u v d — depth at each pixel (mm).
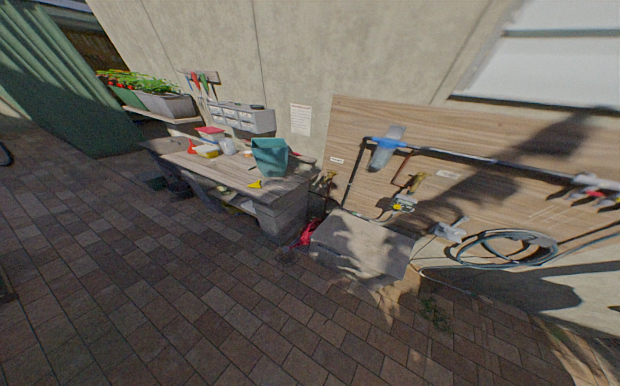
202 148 1261
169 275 1216
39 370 809
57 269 1197
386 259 976
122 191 1960
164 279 1191
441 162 777
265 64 885
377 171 974
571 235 724
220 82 1116
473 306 1190
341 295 1187
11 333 908
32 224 1497
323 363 898
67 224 1521
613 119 492
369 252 1008
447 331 1056
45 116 2007
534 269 932
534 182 663
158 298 1093
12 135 3033
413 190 810
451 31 526
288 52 792
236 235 1555
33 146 2744
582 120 519
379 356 937
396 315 1109
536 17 463
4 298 994
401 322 1080
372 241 1067
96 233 1467
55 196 1812
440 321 1098
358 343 977
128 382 798
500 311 1175
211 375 835
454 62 565
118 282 1154
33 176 2076
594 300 886
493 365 940
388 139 747
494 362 951
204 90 1241
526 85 549
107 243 1395
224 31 872
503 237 874
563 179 617
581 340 1068
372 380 860
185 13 909
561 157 582
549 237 756
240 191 969
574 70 492
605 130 501
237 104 1051
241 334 975
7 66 1708
